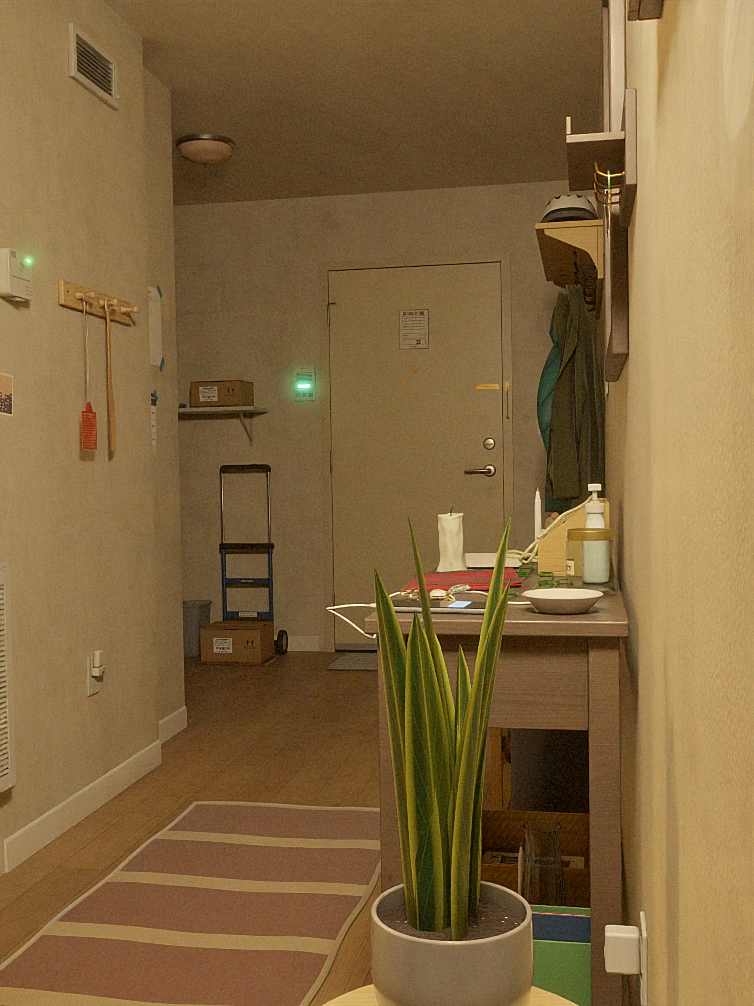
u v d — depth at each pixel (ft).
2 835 8.807
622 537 6.422
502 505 18.417
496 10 11.227
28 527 9.267
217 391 18.513
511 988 3.061
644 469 3.955
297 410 19.068
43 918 7.925
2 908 8.119
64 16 10.007
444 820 3.163
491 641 3.114
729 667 1.644
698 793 2.128
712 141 1.791
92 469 10.481
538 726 4.635
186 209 19.319
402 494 18.740
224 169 17.037
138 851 9.213
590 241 11.552
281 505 19.190
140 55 11.723
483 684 3.132
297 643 19.202
